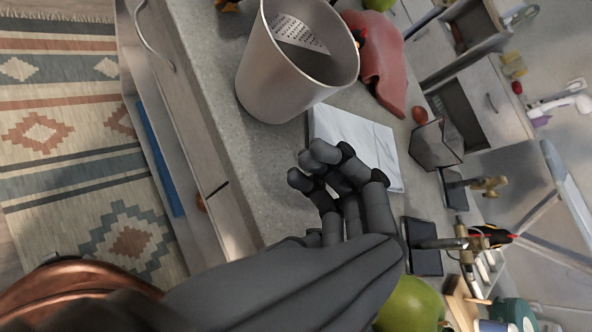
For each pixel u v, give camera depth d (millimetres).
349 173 124
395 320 276
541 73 1651
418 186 510
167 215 1028
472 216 610
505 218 2038
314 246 130
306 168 129
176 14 310
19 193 807
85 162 928
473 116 1998
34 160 851
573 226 1741
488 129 1651
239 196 304
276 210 306
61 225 841
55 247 817
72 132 933
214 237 726
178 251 1011
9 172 809
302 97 257
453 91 2056
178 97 434
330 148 118
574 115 1592
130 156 1017
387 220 102
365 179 122
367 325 65
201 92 303
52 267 626
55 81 950
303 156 129
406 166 507
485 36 1800
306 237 132
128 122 1050
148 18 438
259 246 300
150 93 746
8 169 810
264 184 308
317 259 55
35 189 831
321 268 53
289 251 57
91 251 863
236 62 340
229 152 295
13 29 925
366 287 64
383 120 510
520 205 1937
